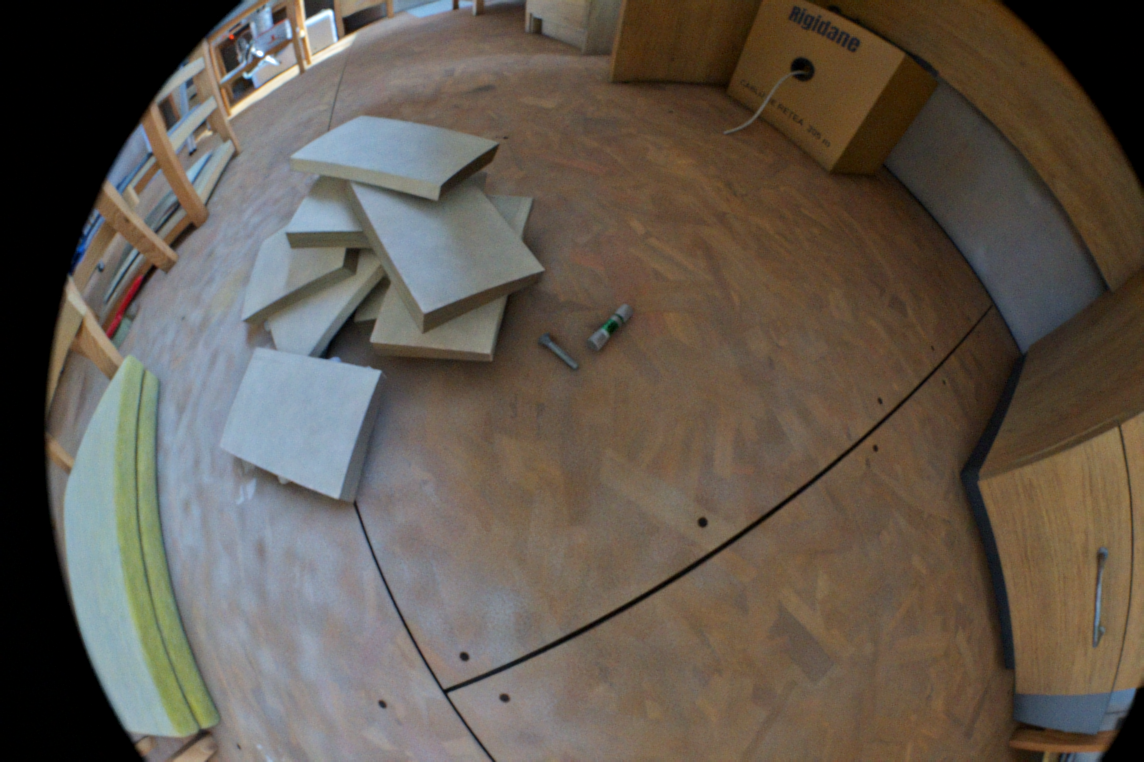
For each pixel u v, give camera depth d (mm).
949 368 429
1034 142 182
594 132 455
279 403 232
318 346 266
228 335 277
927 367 415
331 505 259
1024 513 243
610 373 332
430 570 261
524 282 270
